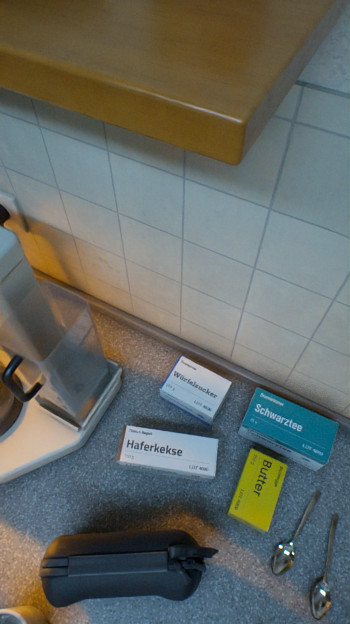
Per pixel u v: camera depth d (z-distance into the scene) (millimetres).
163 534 517
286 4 196
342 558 606
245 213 453
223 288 582
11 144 569
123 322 811
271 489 621
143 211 538
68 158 531
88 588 485
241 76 164
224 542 619
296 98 331
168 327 765
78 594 485
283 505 644
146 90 161
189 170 445
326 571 586
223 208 463
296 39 179
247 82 162
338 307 495
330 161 358
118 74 166
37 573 601
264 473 634
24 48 178
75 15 193
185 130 165
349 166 353
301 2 197
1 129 554
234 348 701
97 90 171
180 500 650
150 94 161
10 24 189
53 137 514
